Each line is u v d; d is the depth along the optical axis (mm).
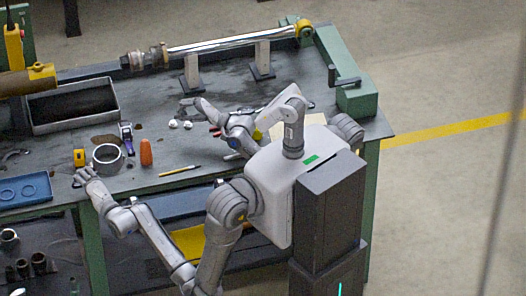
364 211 4465
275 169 3506
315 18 6054
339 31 5974
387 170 5237
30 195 3972
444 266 4821
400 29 5986
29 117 4273
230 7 6127
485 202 5087
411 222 5005
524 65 925
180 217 4758
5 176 4048
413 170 5236
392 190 5146
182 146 4156
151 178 4040
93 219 4084
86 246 4162
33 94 4323
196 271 3700
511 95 5608
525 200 5094
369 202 4439
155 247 3814
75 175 3909
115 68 4395
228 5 6140
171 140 4179
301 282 3648
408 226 4988
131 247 4647
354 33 5962
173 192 4869
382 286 4747
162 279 4525
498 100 5581
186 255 4597
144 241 4670
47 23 6041
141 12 6101
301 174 3427
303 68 4468
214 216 3493
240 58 4513
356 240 3663
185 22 6035
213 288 3701
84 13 6100
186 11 6104
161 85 4399
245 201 3485
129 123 4148
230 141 3988
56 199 3967
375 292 4724
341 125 3705
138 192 4075
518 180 5185
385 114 5510
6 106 4318
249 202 3490
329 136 3611
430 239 4932
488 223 4996
